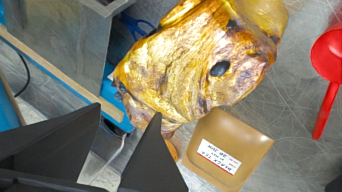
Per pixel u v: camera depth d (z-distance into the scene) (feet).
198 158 1.911
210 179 2.122
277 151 1.660
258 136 1.642
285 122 1.522
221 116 1.688
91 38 1.571
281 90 1.428
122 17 1.657
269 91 1.465
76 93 2.015
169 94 1.079
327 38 1.172
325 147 1.486
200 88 1.015
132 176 0.350
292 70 1.342
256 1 1.102
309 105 1.398
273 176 1.788
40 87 2.563
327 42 1.182
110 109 1.863
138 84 1.157
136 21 1.622
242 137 1.653
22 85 2.530
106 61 1.900
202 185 2.223
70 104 2.537
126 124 1.921
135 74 1.153
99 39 1.544
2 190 0.329
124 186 0.330
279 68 1.369
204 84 1.005
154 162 0.387
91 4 1.389
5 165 0.361
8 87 1.766
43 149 0.423
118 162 2.374
